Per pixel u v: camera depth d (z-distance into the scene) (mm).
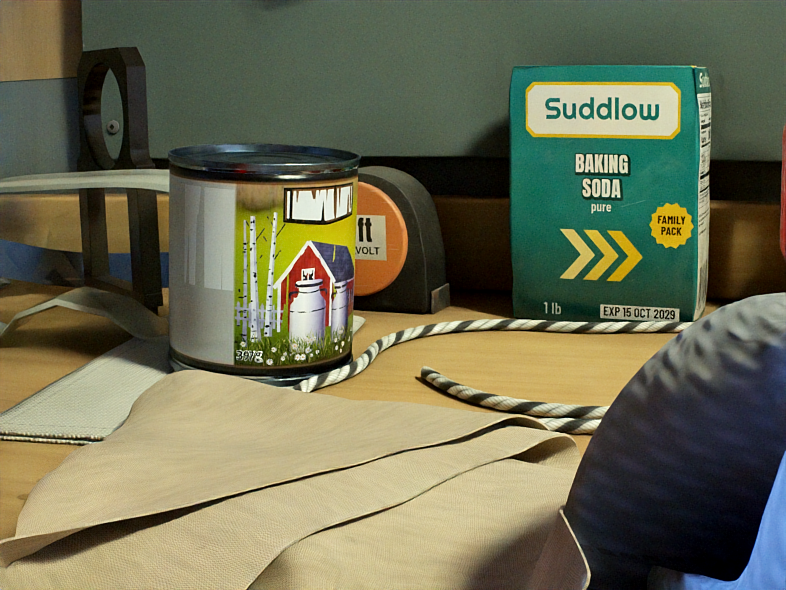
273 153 461
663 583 210
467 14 577
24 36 665
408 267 546
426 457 295
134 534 255
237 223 405
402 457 295
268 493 268
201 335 420
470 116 588
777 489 172
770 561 168
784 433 202
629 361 454
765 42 540
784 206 512
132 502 265
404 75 593
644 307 510
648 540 226
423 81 591
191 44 622
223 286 412
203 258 413
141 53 631
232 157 441
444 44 584
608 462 223
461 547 263
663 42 554
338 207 420
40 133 675
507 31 574
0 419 378
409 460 293
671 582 206
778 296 216
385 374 443
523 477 290
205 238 411
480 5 575
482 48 579
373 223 545
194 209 411
